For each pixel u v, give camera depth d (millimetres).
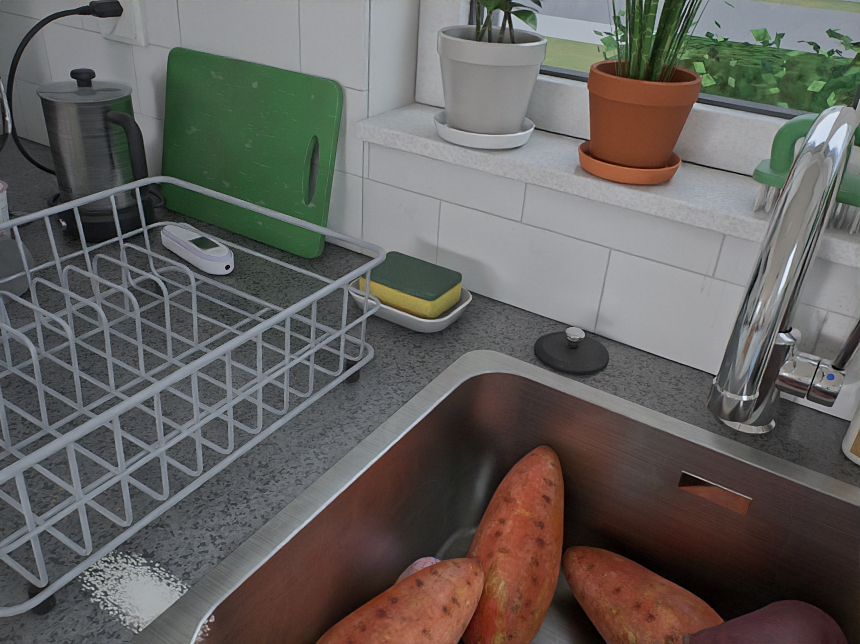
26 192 1029
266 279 847
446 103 757
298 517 531
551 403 698
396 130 796
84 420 613
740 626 555
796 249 393
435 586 596
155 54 976
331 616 594
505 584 620
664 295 722
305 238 888
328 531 555
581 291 770
